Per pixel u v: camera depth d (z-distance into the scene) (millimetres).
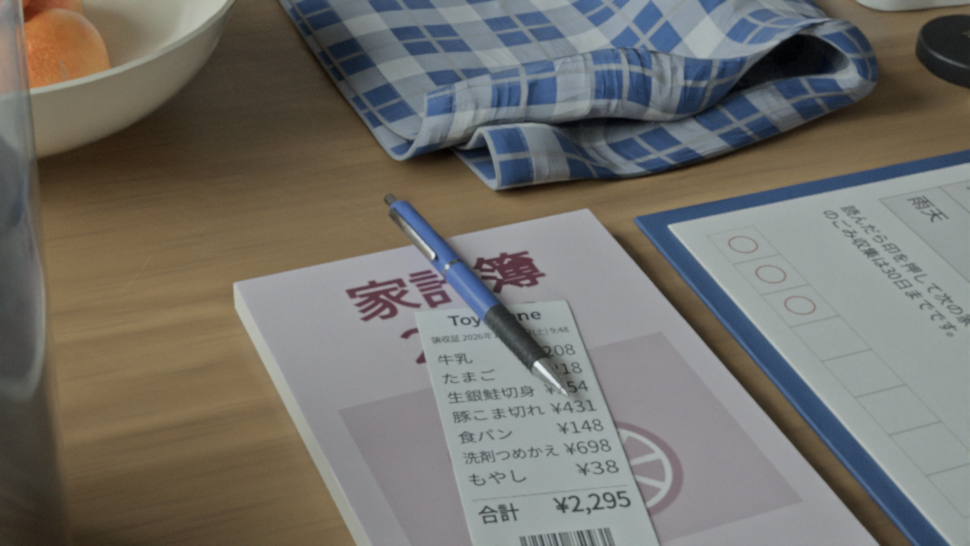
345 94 752
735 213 683
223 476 545
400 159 700
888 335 618
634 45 777
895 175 715
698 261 655
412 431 550
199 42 660
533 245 643
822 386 591
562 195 696
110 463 548
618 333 599
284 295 609
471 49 780
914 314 630
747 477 538
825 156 732
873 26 840
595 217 683
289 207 680
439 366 578
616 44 783
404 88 744
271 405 576
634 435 553
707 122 726
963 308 634
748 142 729
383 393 565
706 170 718
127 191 684
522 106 696
